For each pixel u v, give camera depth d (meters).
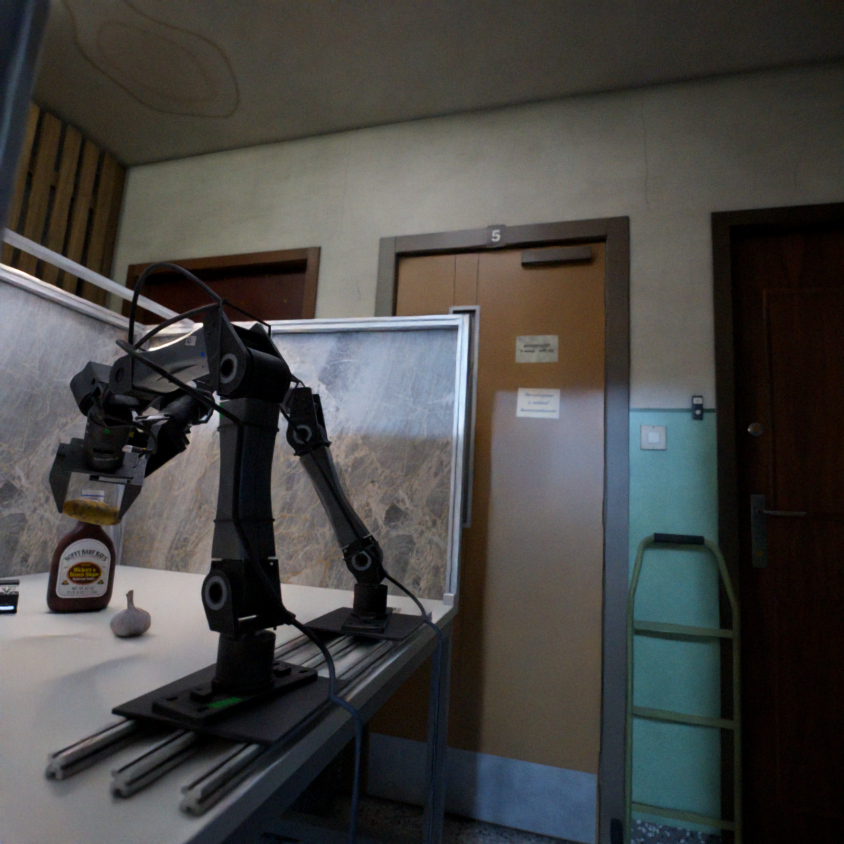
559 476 1.885
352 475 1.534
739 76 1.896
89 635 0.904
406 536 1.469
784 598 1.657
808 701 1.601
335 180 2.318
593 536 1.823
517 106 2.126
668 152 1.927
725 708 1.608
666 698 1.667
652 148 1.946
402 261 2.190
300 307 2.333
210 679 0.661
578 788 1.716
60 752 0.473
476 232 2.084
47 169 2.267
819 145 1.785
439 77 2.009
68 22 1.836
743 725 1.639
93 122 2.360
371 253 2.211
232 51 1.935
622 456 1.807
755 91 1.872
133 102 2.223
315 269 2.263
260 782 0.491
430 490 1.472
